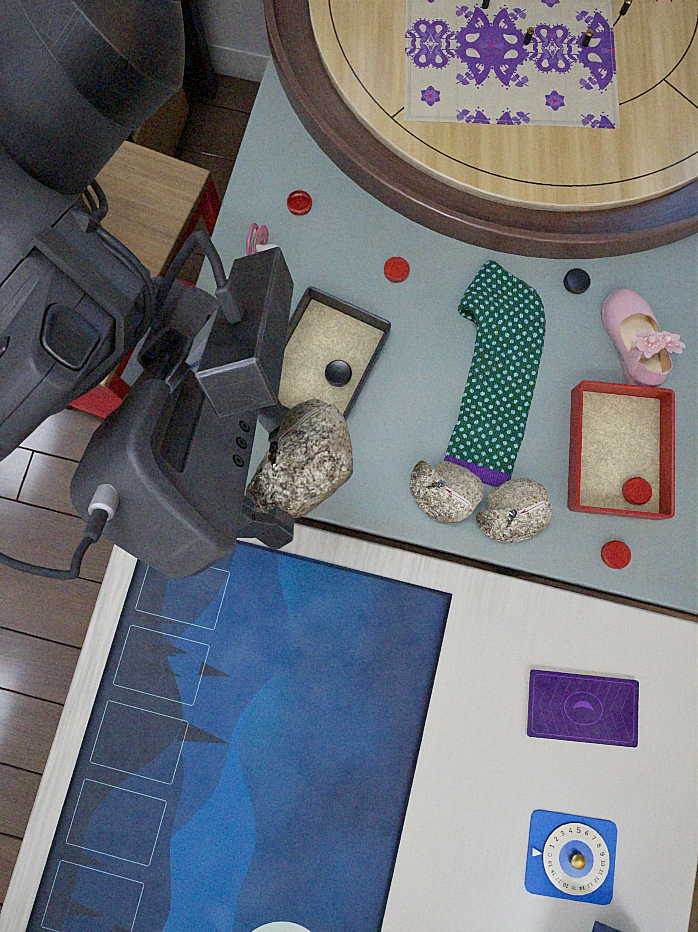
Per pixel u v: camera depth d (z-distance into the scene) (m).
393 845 0.614
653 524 0.677
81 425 1.456
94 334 0.257
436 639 0.651
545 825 0.617
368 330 0.712
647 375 0.674
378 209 0.748
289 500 0.351
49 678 1.349
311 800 0.621
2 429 0.243
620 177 0.732
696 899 1.271
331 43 0.766
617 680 0.640
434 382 0.707
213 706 0.638
